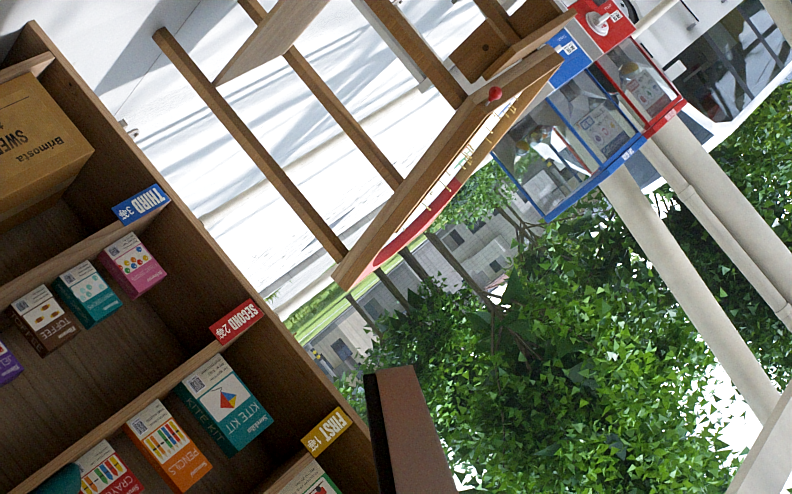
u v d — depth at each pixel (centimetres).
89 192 282.0
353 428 268.0
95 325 275.7
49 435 255.8
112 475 239.0
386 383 17.9
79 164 266.0
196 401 258.5
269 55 355.3
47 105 263.7
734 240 607.6
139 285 262.2
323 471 265.9
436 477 16.4
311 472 264.1
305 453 256.6
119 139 269.3
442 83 296.2
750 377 650.8
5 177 249.1
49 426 256.9
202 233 268.5
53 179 261.5
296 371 270.1
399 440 16.9
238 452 281.0
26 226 278.1
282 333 267.6
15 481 246.6
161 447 246.2
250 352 275.5
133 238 266.8
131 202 261.2
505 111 338.0
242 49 330.0
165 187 268.9
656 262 650.5
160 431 248.1
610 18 424.9
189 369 248.9
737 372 651.9
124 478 240.0
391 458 16.7
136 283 262.0
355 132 365.9
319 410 271.3
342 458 273.8
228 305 272.9
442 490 16.2
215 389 262.1
